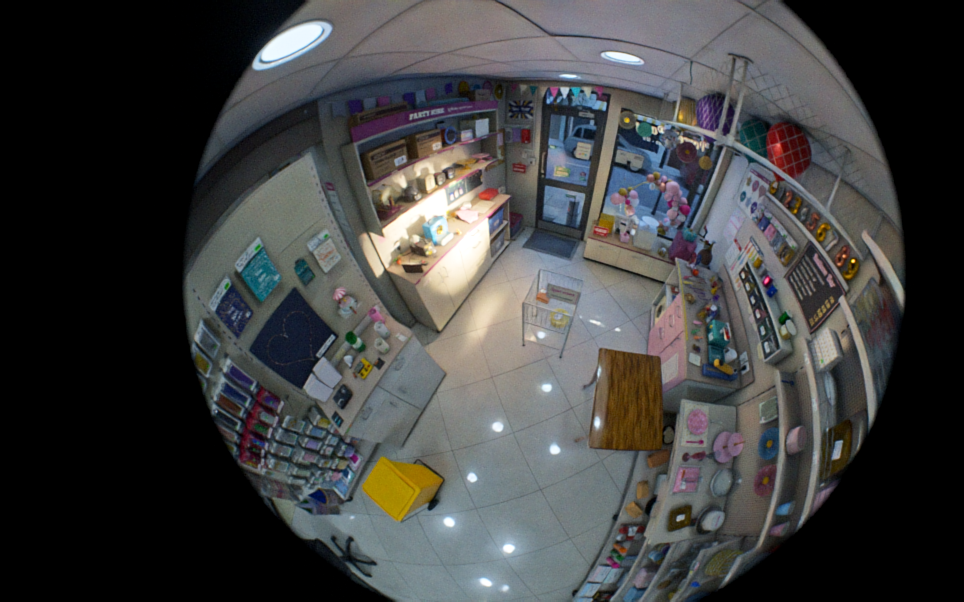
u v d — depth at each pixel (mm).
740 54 199
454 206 2431
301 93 296
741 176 1674
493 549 720
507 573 506
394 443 1183
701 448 821
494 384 1933
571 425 1686
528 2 264
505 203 2948
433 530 753
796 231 824
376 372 1046
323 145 766
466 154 2267
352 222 1246
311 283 778
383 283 1740
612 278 3113
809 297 642
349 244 1504
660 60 573
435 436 1468
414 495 685
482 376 1978
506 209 3012
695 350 1318
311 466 467
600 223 3081
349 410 811
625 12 255
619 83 1580
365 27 160
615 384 1294
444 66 985
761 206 1241
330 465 653
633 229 3298
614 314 2647
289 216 575
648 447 966
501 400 1822
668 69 663
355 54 290
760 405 703
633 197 2737
